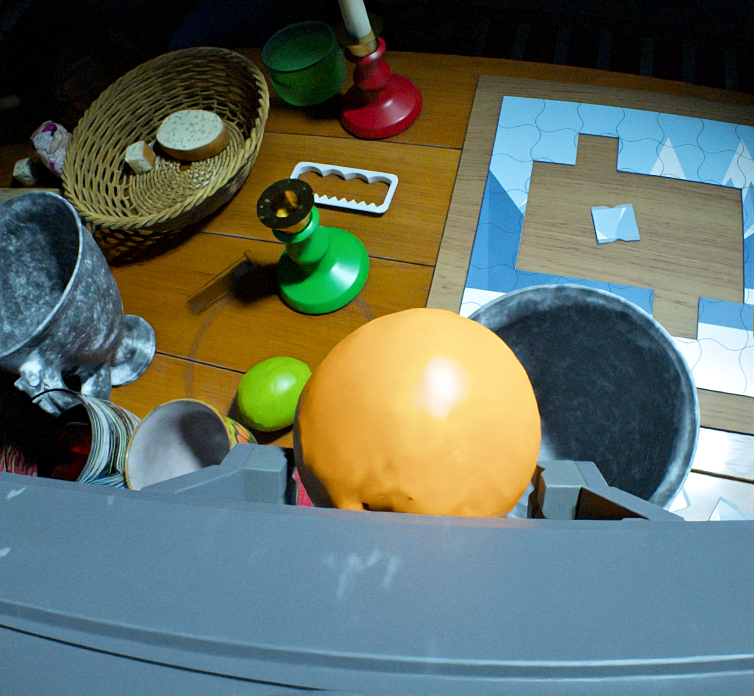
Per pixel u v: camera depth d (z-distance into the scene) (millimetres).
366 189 613
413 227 584
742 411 453
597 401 400
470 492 124
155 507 100
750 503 429
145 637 71
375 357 129
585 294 335
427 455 120
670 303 500
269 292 590
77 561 83
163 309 609
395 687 67
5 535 87
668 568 85
